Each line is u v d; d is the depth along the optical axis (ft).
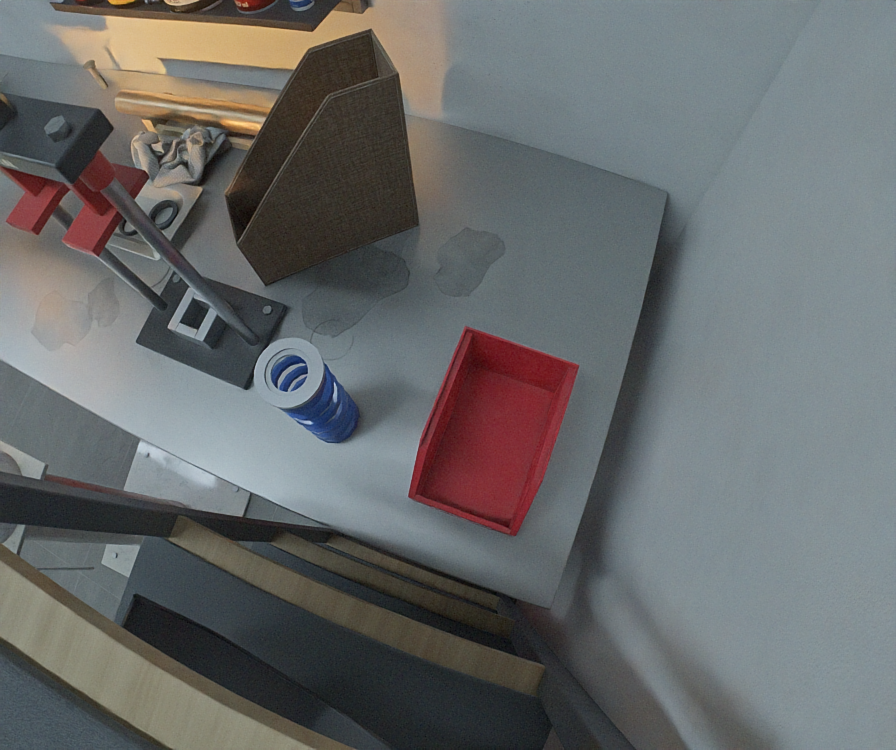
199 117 2.691
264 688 1.578
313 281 2.538
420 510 2.210
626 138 2.495
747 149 2.002
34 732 0.567
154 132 2.647
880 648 0.561
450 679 1.764
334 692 1.743
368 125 1.857
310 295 2.514
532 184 2.712
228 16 1.952
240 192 2.276
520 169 2.743
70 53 3.087
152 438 2.297
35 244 2.659
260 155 2.128
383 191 2.262
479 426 2.306
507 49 2.227
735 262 1.835
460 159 2.764
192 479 5.111
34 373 2.399
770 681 0.778
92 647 0.643
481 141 2.805
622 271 2.553
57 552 4.864
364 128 1.863
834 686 0.615
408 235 2.613
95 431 5.299
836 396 0.922
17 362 2.420
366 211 2.343
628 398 3.062
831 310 1.031
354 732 1.530
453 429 2.302
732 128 2.138
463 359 2.073
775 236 1.486
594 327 2.461
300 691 1.576
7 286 2.573
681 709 1.044
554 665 1.883
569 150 2.741
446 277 2.540
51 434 5.281
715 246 2.169
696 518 1.458
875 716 0.520
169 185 2.632
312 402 1.729
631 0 1.744
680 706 1.056
